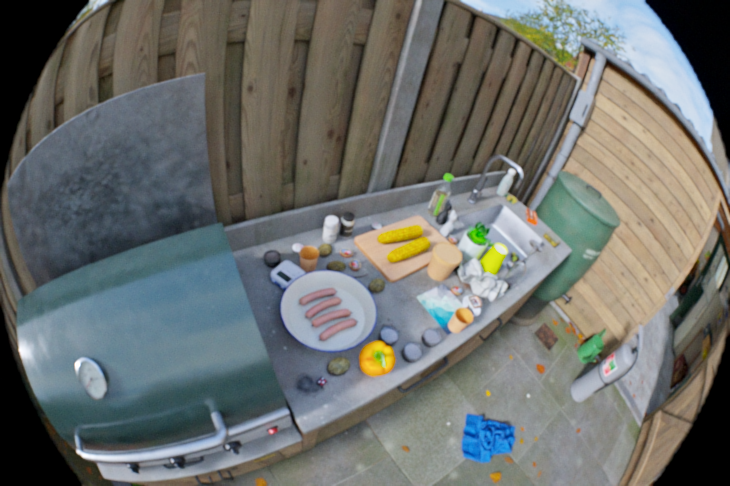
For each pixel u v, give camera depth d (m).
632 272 1.582
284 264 0.875
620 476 0.910
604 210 1.355
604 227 1.336
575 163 1.854
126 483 0.548
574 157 1.845
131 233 0.618
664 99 0.820
